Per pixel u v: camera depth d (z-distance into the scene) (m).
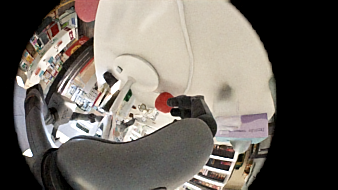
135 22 0.076
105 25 0.085
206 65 0.093
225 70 0.073
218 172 0.478
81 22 0.514
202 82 0.130
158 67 0.158
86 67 1.460
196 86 0.149
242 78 0.052
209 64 0.088
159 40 0.097
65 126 2.142
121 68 0.182
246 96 0.062
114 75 0.277
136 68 0.163
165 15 0.052
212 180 0.496
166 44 0.099
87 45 0.449
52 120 0.238
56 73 1.564
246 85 0.050
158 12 0.051
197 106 0.052
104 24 0.082
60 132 1.519
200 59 0.091
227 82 0.086
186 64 0.116
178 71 0.141
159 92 0.254
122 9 0.052
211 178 0.566
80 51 0.420
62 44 0.382
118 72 0.198
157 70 0.168
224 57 0.058
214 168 0.647
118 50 0.150
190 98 0.078
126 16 0.066
